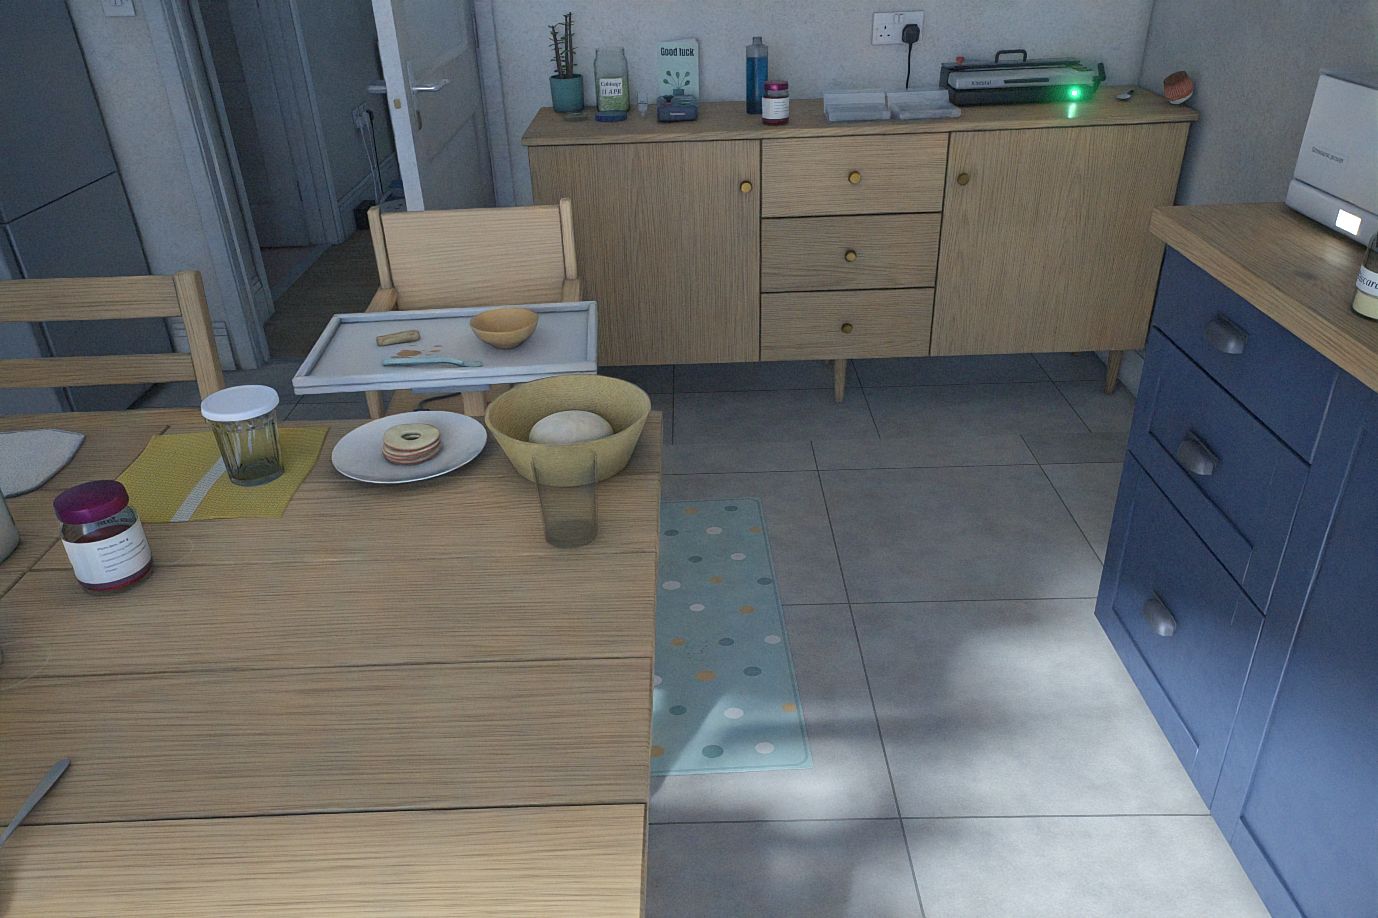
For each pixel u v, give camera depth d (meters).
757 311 2.971
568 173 2.780
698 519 2.605
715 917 1.600
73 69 3.003
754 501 2.674
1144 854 1.683
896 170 2.780
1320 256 1.438
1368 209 1.435
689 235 2.863
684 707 2.006
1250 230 1.552
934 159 2.767
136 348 3.269
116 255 3.178
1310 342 1.270
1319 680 1.339
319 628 1.049
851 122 2.762
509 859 0.791
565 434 1.291
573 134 2.739
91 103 3.083
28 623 1.074
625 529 1.194
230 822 0.833
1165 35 2.943
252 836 0.820
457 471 1.328
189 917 0.758
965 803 1.782
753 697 2.025
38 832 0.833
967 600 2.282
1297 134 2.325
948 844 1.708
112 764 0.894
